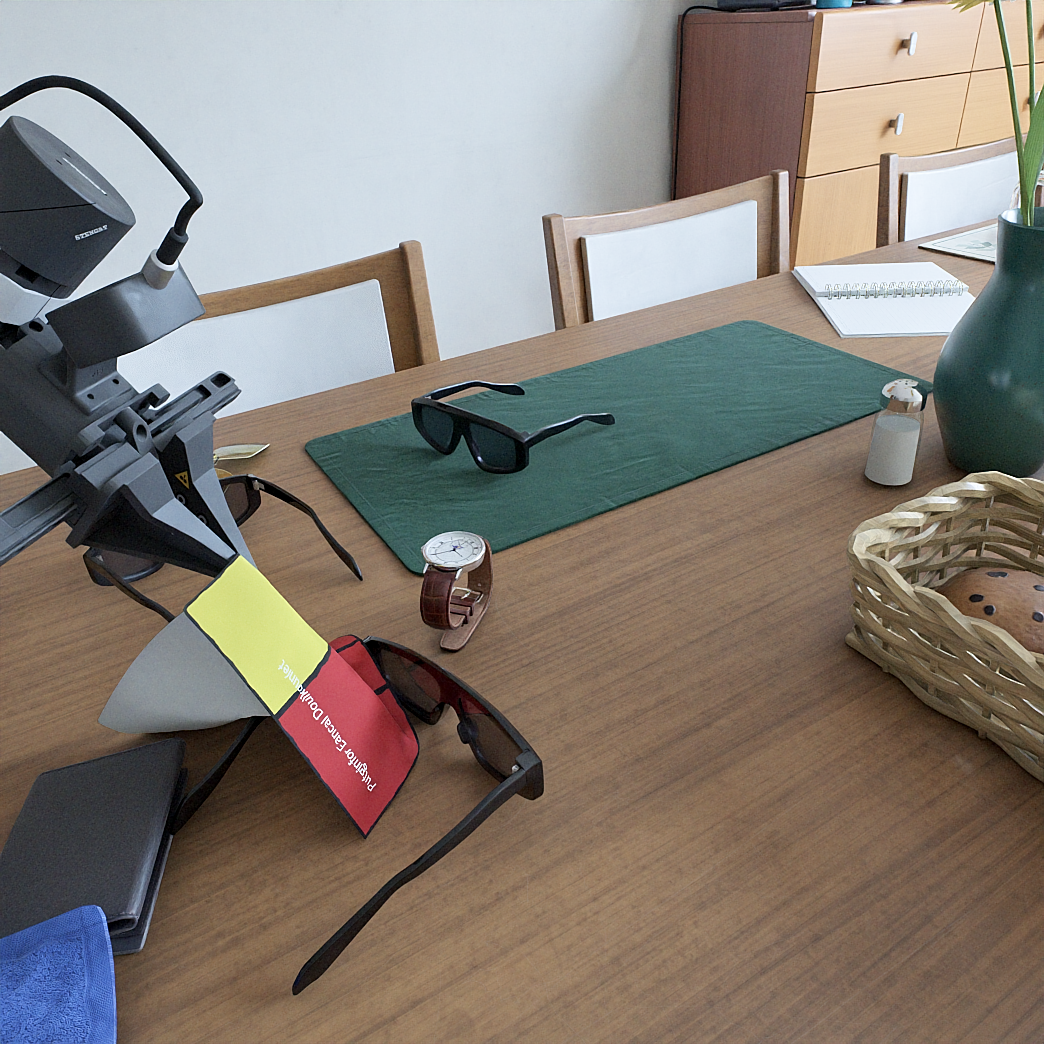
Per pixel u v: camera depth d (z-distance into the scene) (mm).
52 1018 338
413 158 1802
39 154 350
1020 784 433
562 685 513
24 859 407
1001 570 506
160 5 1458
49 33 1396
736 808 429
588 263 1131
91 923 359
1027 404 632
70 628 588
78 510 383
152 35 1471
